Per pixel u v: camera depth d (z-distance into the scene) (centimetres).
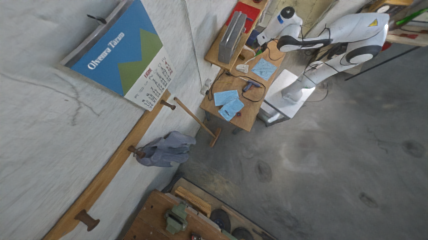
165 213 87.6
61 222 41.3
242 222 142.4
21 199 31.2
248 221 145.8
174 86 62.9
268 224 161.4
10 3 19.7
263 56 136.5
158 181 116.0
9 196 29.4
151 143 57.9
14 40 20.8
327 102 203.0
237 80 129.1
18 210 32.0
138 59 34.1
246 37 83.6
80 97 29.4
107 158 45.0
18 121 24.5
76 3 23.7
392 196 172.0
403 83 209.9
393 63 218.7
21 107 23.9
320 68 98.8
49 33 22.6
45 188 33.7
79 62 24.2
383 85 209.5
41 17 21.6
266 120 181.2
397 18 161.8
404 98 203.9
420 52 222.3
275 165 178.4
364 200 170.0
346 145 186.3
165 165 82.1
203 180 173.2
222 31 84.9
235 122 117.4
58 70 25.0
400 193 173.1
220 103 121.9
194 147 184.7
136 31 30.5
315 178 174.8
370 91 207.2
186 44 56.3
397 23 152.4
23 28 20.9
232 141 187.0
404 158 183.1
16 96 23.0
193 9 50.8
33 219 35.7
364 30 68.7
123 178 60.3
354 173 177.3
